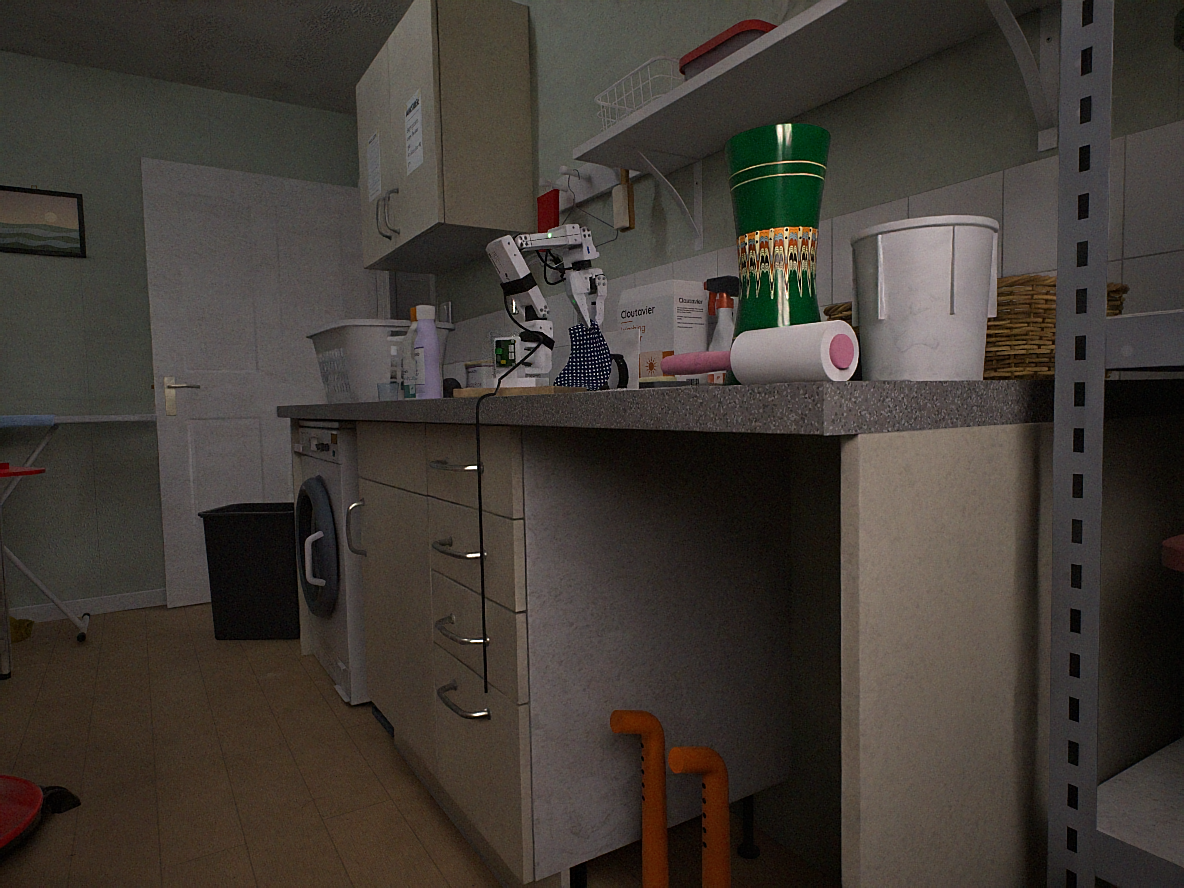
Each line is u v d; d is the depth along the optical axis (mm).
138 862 1476
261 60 3188
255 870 1441
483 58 2132
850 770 595
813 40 1066
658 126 1385
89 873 1445
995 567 676
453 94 2089
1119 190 921
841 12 991
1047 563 724
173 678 2486
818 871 1400
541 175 2187
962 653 654
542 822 1155
